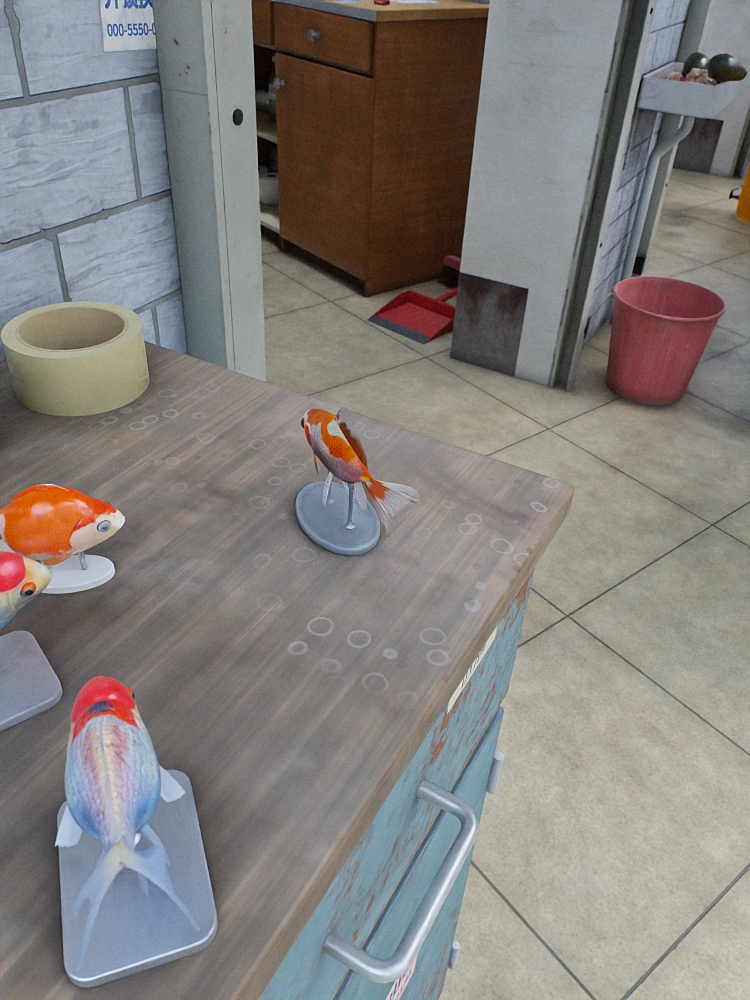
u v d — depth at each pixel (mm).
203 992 271
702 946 1070
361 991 514
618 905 1109
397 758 351
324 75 2528
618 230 2429
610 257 2456
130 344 562
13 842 310
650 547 1746
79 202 663
